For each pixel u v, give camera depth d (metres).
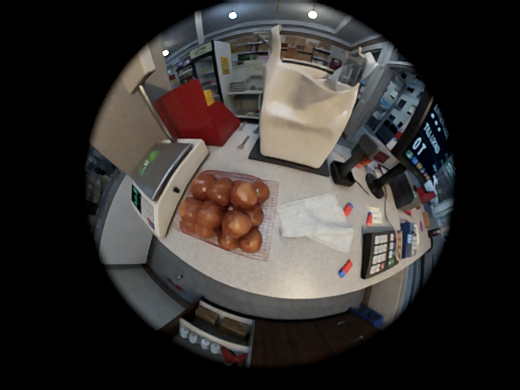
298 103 0.159
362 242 0.193
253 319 0.438
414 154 0.081
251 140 0.379
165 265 0.612
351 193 0.278
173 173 0.193
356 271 0.151
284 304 0.587
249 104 2.037
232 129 0.386
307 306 0.553
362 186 0.297
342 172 0.287
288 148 0.267
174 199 0.202
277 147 0.272
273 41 0.068
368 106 1.153
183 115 0.228
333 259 0.179
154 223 0.144
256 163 0.317
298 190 0.275
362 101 1.249
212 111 0.232
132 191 0.162
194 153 0.250
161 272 0.534
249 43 1.317
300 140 0.239
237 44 1.323
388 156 0.125
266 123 0.214
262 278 0.160
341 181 0.270
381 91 0.695
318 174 0.306
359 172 0.334
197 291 0.557
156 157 0.199
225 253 0.182
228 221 0.134
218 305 0.509
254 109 2.149
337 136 0.188
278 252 0.193
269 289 0.146
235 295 0.620
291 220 0.228
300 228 0.213
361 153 0.196
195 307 0.354
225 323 0.311
